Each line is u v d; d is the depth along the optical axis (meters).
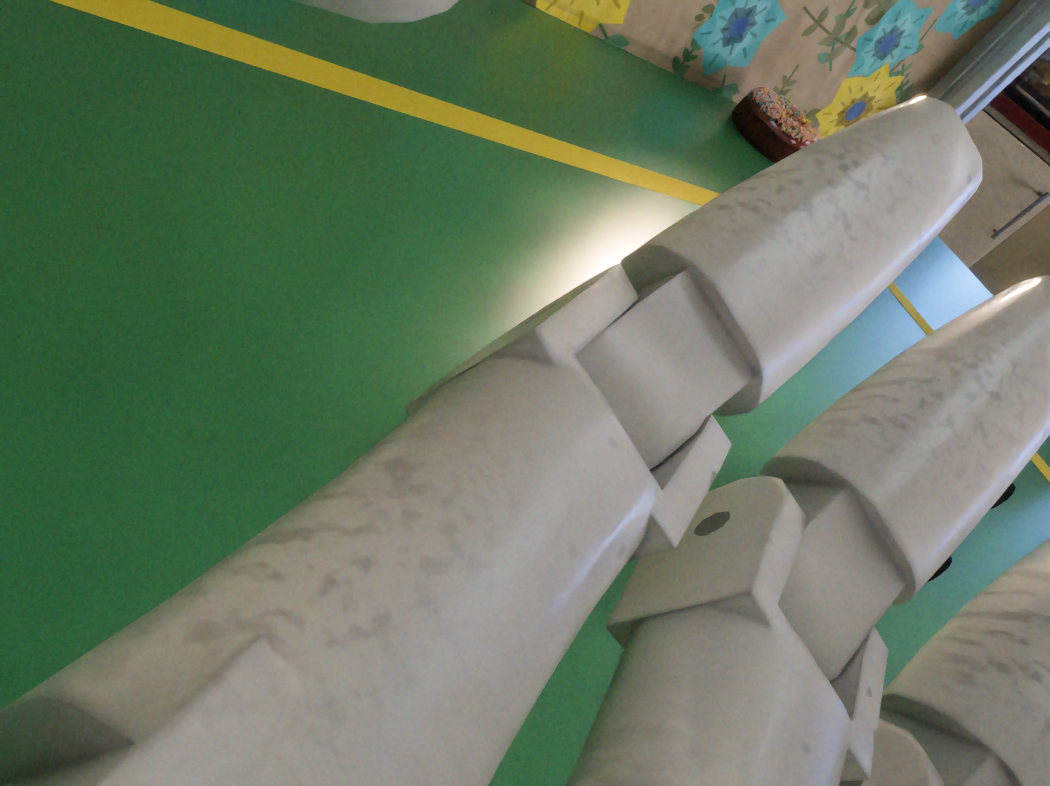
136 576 0.151
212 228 0.224
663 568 0.053
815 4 0.647
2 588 0.137
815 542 0.052
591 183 0.401
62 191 0.202
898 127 0.056
